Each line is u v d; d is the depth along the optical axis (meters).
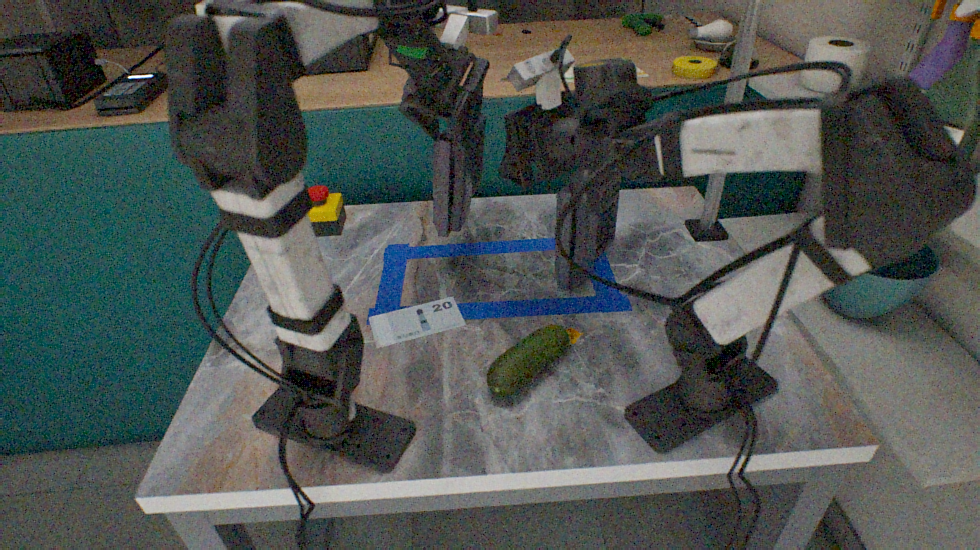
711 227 1.008
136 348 1.395
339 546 1.332
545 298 0.886
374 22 0.567
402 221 1.090
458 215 0.896
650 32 1.503
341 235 1.055
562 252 0.587
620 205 1.114
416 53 0.671
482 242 1.021
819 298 1.026
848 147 0.410
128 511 1.419
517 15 3.409
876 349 0.917
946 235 0.945
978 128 0.698
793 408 0.697
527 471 0.637
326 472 0.644
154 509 0.637
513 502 0.687
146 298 1.313
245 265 1.290
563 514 1.382
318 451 0.667
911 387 0.850
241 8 0.443
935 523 1.016
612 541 1.323
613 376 0.750
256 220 0.486
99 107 1.102
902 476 1.090
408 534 1.352
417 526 1.368
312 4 0.466
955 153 0.424
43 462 1.544
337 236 1.053
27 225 1.176
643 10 2.283
